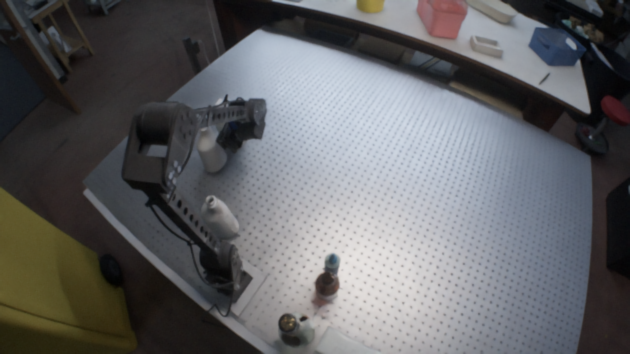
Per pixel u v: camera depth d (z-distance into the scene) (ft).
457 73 5.175
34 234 3.147
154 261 2.794
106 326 3.801
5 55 11.938
